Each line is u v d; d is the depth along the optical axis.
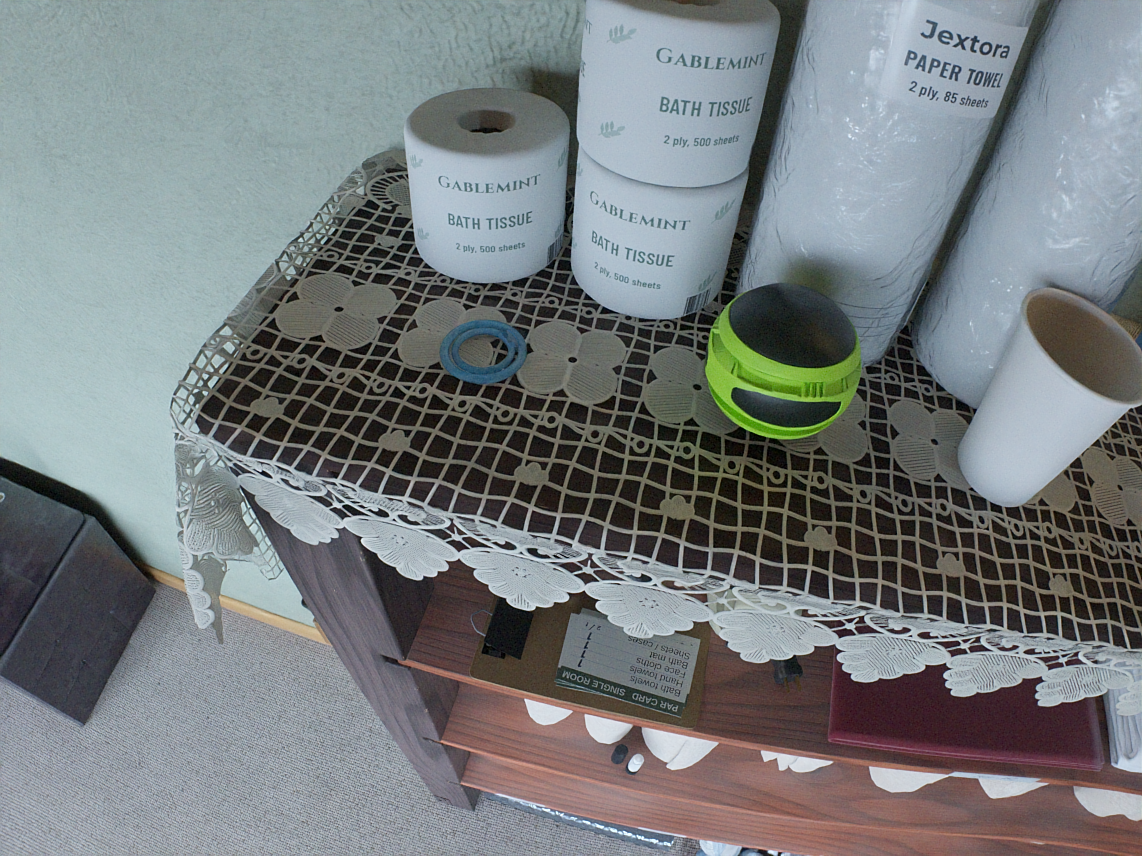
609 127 0.375
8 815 1.286
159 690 1.557
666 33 0.320
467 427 0.399
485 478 0.377
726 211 0.411
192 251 0.744
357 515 0.419
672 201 0.392
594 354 0.442
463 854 1.385
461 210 0.433
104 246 0.775
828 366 0.342
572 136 0.540
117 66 0.566
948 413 0.428
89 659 1.459
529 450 0.391
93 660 1.473
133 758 1.428
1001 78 0.285
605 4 0.329
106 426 1.153
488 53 0.501
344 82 0.545
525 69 0.505
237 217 0.689
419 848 1.385
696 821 1.142
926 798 0.866
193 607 0.446
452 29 0.491
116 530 1.595
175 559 1.602
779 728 0.630
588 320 0.464
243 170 0.639
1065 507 0.380
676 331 0.461
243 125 0.598
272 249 0.713
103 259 0.794
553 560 0.399
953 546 0.361
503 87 0.521
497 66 0.508
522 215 0.442
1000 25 0.259
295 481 0.409
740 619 0.399
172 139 0.625
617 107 0.363
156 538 1.529
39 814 1.297
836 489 0.384
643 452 0.391
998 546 0.362
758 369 0.348
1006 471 0.357
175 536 1.472
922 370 0.455
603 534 0.350
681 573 0.362
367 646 0.644
